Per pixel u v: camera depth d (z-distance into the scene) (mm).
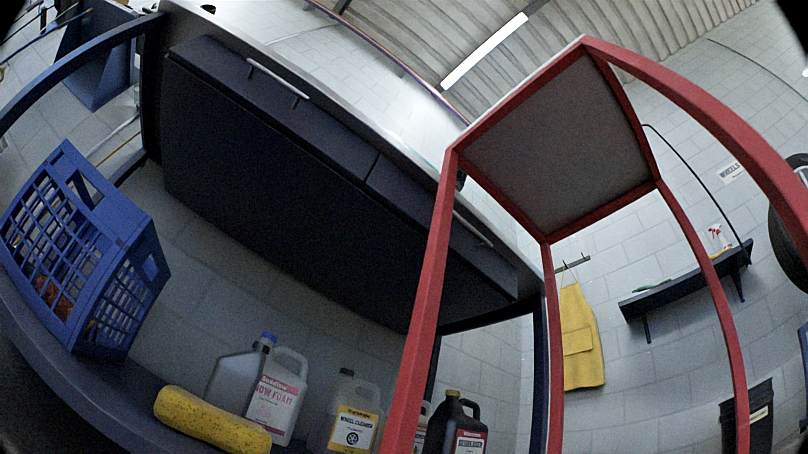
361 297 912
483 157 595
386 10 2151
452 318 890
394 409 256
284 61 471
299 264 835
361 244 675
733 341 182
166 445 169
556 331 544
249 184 589
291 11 1773
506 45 2192
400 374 285
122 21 403
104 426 117
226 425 287
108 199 276
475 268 662
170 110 436
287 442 511
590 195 585
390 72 2330
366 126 558
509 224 2498
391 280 779
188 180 626
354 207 577
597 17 1584
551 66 376
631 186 521
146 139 628
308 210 618
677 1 889
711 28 805
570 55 346
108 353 291
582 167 536
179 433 231
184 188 661
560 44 1985
